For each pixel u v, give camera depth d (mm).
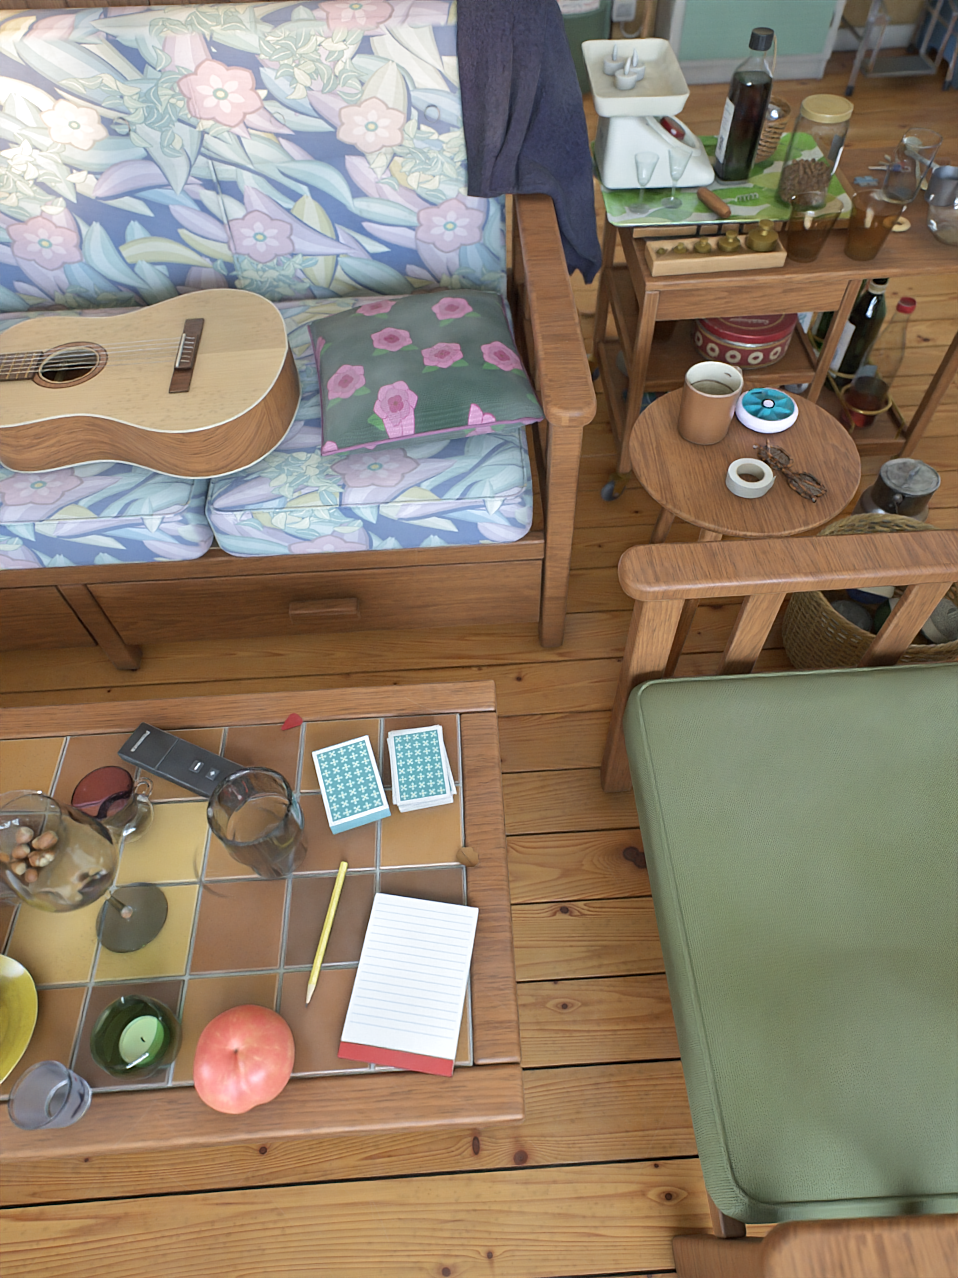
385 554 1315
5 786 905
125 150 1372
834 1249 557
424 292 1575
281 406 1242
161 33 1268
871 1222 567
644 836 975
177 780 886
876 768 951
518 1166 1073
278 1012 765
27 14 1267
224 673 1531
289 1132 705
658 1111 1097
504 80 1302
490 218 1489
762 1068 773
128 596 1367
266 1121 710
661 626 985
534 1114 1097
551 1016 1168
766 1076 769
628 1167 1060
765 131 1478
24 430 1182
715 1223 810
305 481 1228
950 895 867
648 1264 1002
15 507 1213
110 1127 710
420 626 1481
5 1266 1016
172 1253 1019
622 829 1342
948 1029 789
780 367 1565
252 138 1365
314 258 1518
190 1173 1067
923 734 979
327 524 1229
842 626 1314
